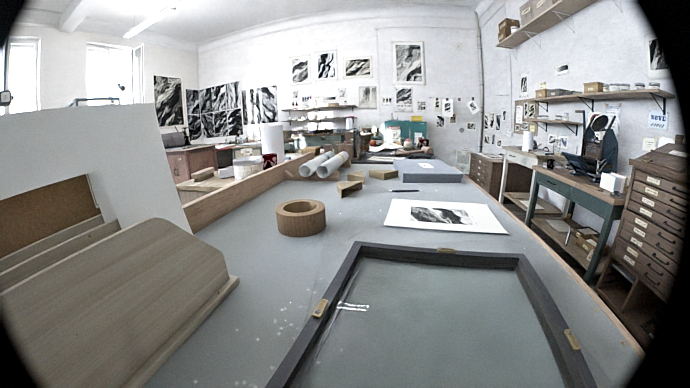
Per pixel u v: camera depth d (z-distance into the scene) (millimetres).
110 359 125
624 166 1106
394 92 5081
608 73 1146
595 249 992
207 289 272
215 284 288
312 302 292
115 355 131
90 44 2914
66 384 77
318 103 5575
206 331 232
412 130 4732
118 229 191
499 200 2833
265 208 655
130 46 3799
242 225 543
